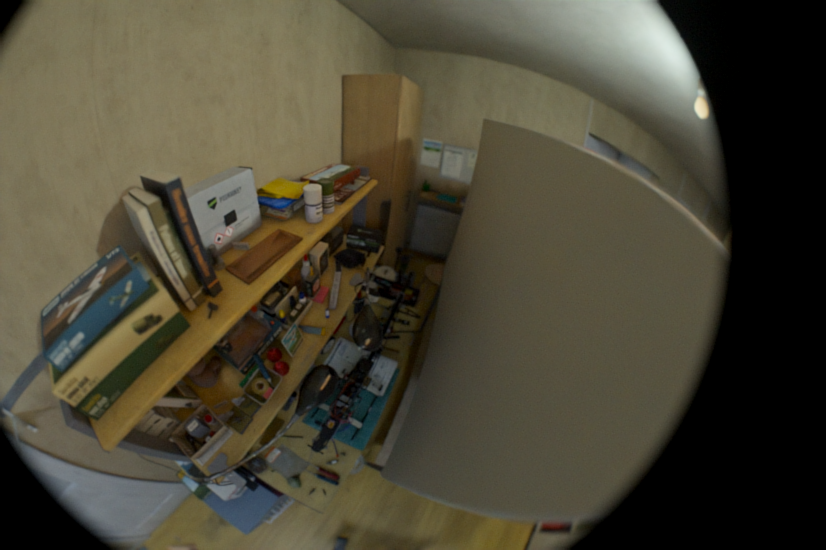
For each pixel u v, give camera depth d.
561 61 0.696
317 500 0.403
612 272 0.084
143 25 0.223
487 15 0.620
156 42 0.283
